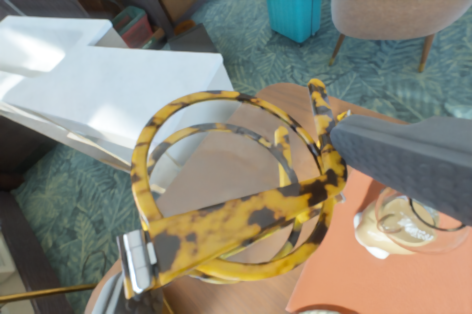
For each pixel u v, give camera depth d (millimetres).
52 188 1579
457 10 949
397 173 61
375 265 291
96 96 520
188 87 448
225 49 1799
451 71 1192
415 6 925
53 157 1735
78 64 613
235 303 313
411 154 52
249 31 1826
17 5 1301
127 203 1351
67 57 647
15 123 1516
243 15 1956
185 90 446
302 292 298
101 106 497
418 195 59
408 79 1237
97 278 1179
